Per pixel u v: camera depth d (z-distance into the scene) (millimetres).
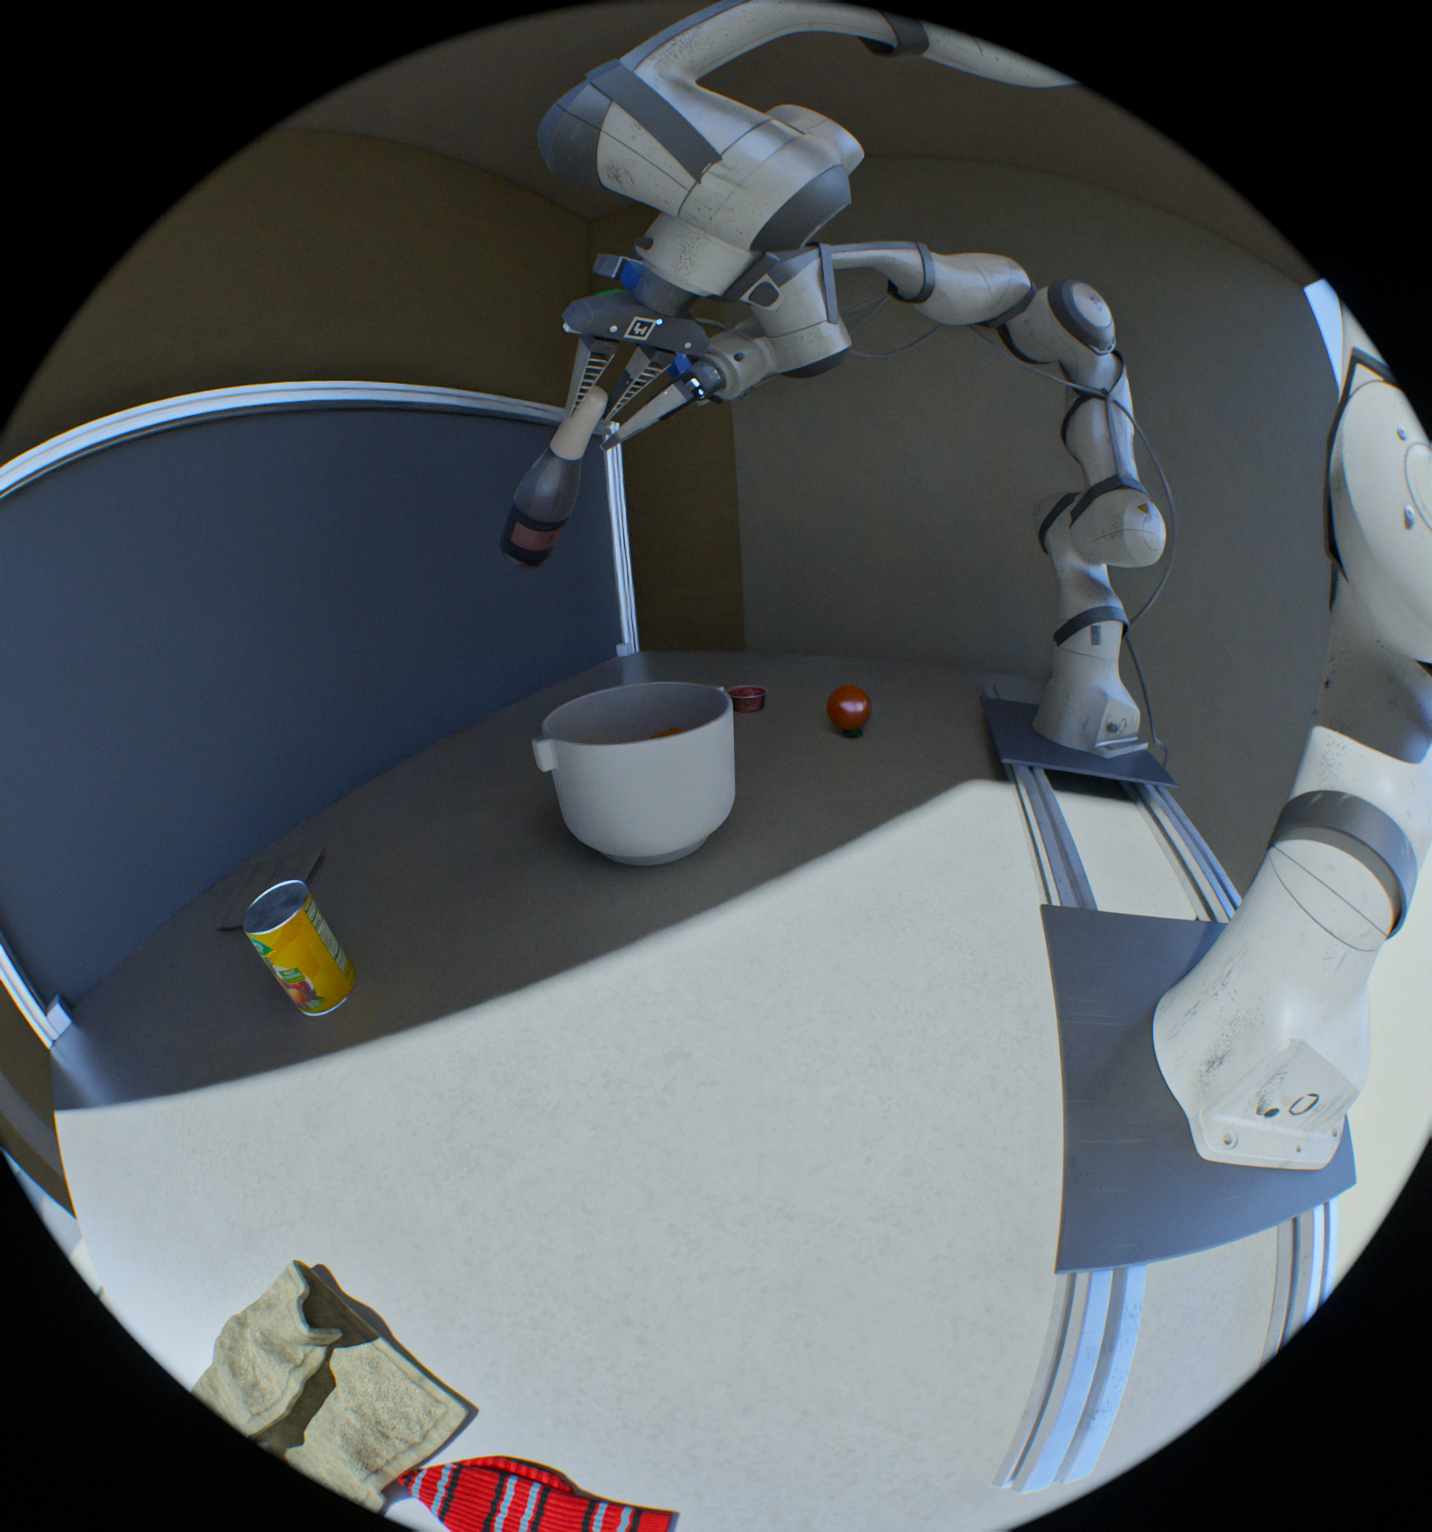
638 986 371
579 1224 200
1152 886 391
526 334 906
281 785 603
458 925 438
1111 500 415
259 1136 197
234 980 334
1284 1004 108
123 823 328
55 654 178
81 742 248
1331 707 98
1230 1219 74
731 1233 196
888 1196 205
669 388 420
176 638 382
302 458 488
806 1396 100
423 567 801
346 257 358
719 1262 180
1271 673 748
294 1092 244
